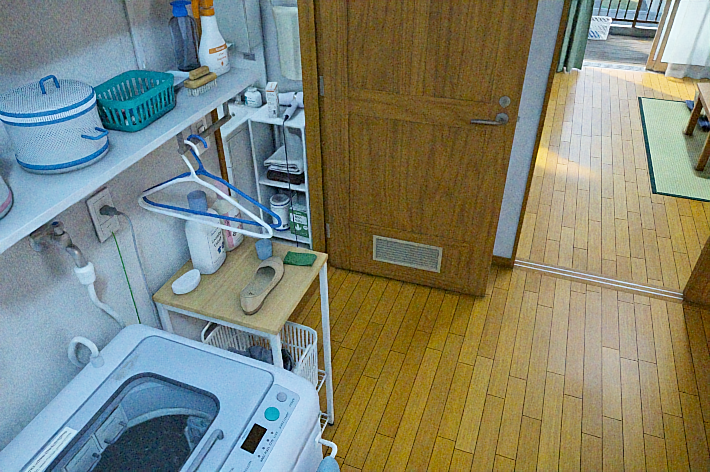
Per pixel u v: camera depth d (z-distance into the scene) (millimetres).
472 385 2324
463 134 2309
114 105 1054
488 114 2220
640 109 4747
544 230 3263
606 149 4132
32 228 838
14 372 1155
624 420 2174
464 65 2144
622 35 6645
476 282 2727
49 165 936
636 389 2298
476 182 2417
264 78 2832
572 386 2314
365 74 2298
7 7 981
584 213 3411
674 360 2427
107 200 1299
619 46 6275
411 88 2264
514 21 1991
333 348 2506
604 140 4260
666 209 3439
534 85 2395
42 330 1203
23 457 1055
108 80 1142
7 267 1088
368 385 2330
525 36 2008
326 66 2330
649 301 2743
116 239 1368
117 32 1236
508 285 2855
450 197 2503
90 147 1040
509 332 2577
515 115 2186
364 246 2831
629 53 6057
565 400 2256
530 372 2379
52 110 890
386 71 2261
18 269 1113
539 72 2357
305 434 1185
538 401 2253
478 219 2516
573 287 2837
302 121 2654
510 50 2053
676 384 2317
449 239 2632
